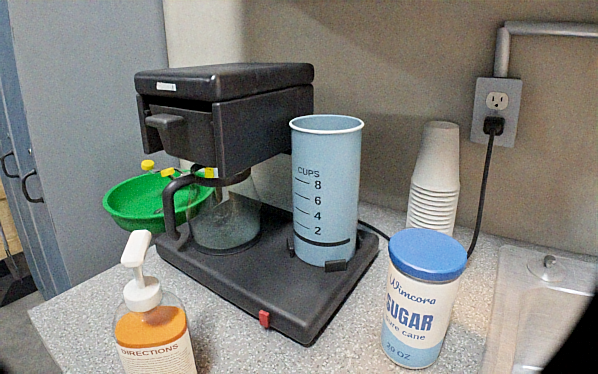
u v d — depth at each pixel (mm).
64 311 423
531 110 498
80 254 917
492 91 493
